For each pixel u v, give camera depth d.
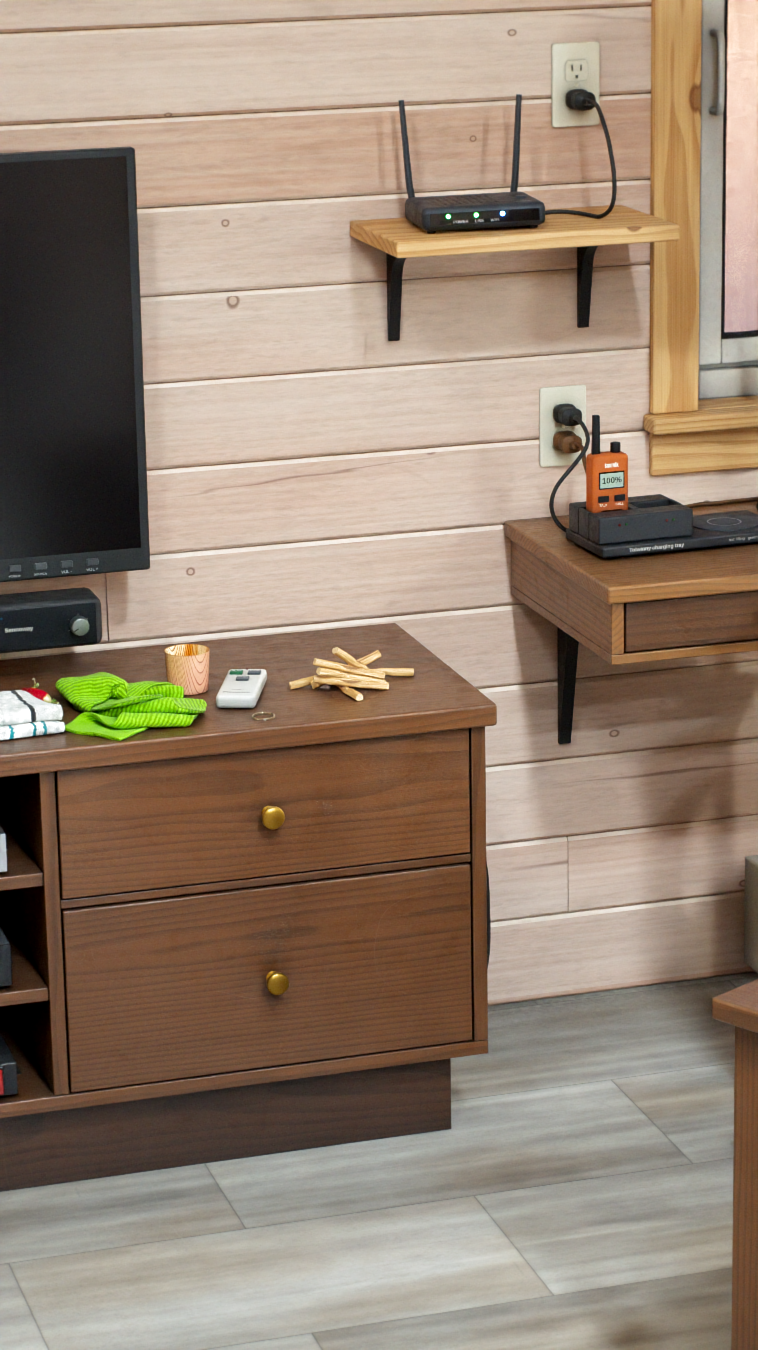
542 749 4.925
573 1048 4.848
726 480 4.902
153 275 4.573
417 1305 4.068
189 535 4.682
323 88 4.577
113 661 4.606
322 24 4.554
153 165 4.535
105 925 4.308
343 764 4.349
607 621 4.468
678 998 5.031
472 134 4.655
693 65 4.708
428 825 4.406
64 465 4.469
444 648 4.839
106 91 4.490
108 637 4.688
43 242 4.385
